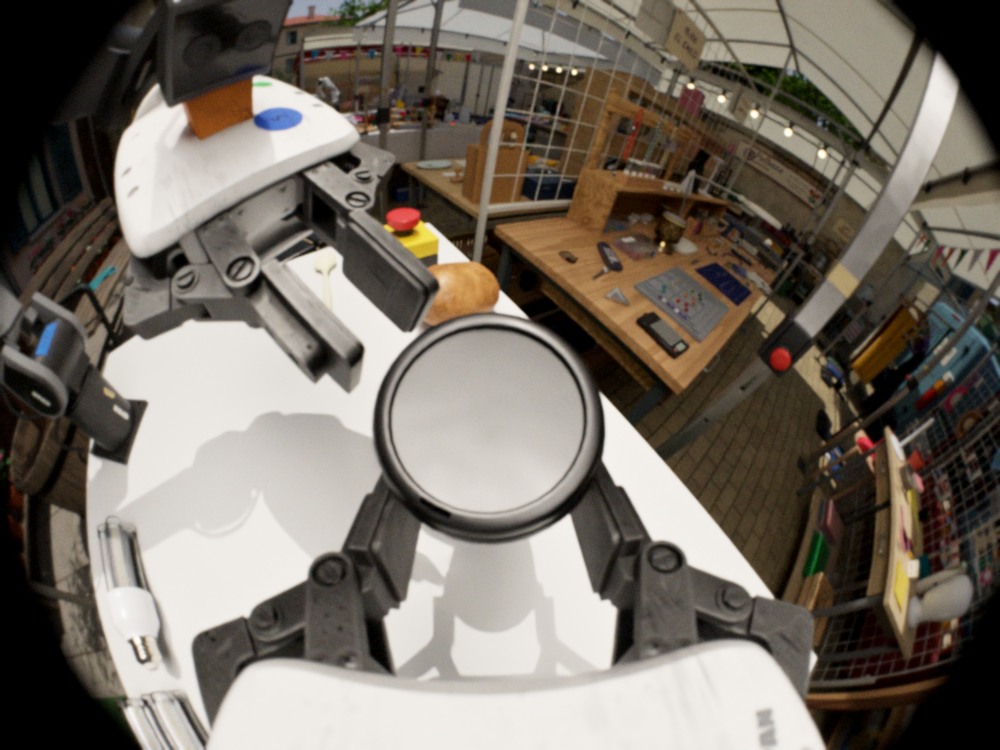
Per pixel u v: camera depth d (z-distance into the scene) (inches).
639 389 62.16
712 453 55.02
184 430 6.98
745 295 38.95
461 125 83.08
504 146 35.11
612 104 25.88
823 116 34.11
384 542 2.50
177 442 6.62
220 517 5.93
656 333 25.17
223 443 7.33
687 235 47.43
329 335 2.62
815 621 24.14
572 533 8.31
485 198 30.97
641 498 9.36
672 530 8.74
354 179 3.61
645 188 34.56
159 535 4.51
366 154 3.99
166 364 8.12
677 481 9.97
